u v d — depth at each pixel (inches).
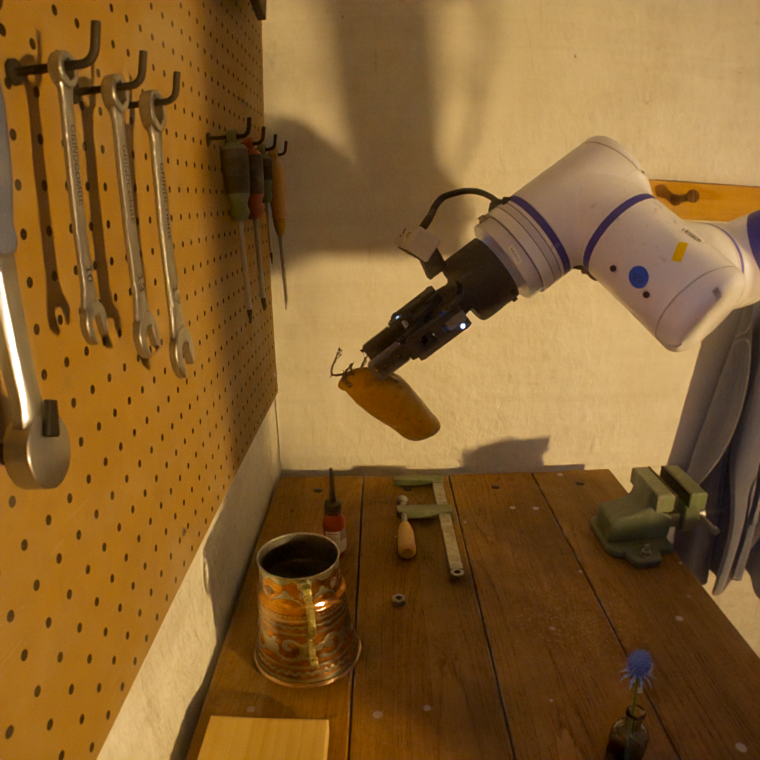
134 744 16.18
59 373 12.00
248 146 25.75
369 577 30.95
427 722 21.26
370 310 41.61
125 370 15.55
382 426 44.20
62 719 10.96
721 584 42.58
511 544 33.74
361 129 37.96
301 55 36.45
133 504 15.74
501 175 38.88
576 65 36.63
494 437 44.57
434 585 30.15
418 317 21.95
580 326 42.05
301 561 26.22
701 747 19.09
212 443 23.96
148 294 17.24
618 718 20.80
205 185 22.97
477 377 43.15
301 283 41.02
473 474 42.90
